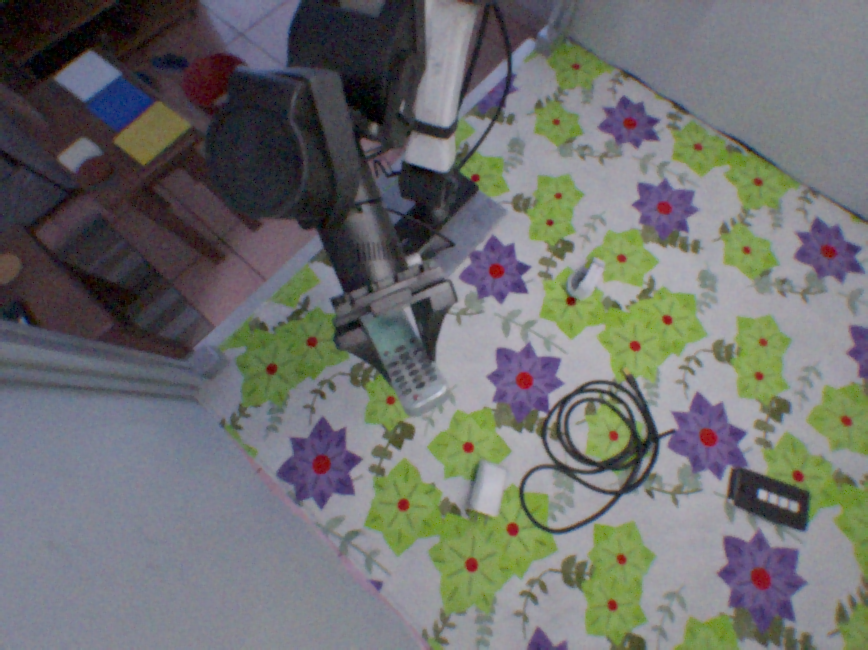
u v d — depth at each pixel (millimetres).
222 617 296
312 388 578
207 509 400
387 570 511
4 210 1352
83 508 287
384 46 208
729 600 504
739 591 507
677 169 691
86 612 231
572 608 501
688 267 637
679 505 536
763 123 664
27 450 288
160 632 252
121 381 430
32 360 330
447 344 598
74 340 379
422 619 496
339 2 233
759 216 665
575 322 609
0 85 1018
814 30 532
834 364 593
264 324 605
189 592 295
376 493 538
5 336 307
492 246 646
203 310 1460
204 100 1543
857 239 654
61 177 1415
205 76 1514
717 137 711
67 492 287
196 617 280
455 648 488
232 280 1495
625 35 702
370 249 248
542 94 736
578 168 690
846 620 499
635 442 559
